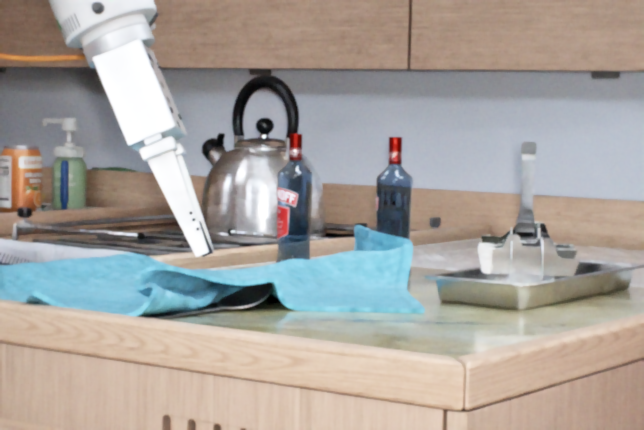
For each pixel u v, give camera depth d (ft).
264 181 7.337
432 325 4.382
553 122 7.737
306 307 4.624
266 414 3.709
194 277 4.764
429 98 8.141
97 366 4.018
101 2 4.498
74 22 4.524
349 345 3.592
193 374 3.834
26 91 9.831
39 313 4.116
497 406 3.506
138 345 3.920
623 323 4.092
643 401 4.201
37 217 7.695
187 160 9.099
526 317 4.603
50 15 8.882
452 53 7.385
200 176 8.624
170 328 3.861
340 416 3.586
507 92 7.877
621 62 6.894
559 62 7.067
